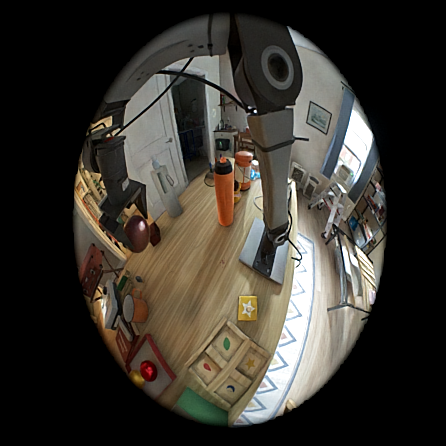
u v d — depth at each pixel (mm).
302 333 496
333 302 534
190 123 2905
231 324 198
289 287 252
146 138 760
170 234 382
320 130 942
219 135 2003
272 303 233
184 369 109
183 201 509
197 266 309
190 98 2243
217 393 72
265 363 123
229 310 232
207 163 2647
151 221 1400
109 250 569
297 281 842
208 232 391
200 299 247
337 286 624
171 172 1355
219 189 289
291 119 67
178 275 285
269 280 276
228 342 173
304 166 1618
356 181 662
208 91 1327
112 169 61
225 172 257
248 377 104
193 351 151
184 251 340
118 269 645
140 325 147
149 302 208
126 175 96
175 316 205
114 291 147
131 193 124
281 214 174
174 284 265
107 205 75
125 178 95
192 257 327
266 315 215
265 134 83
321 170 1302
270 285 267
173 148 1195
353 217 977
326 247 1019
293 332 536
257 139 103
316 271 854
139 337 118
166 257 319
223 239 372
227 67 1068
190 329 190
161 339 148
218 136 2033
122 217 1142
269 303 234
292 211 455
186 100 2341
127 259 918
